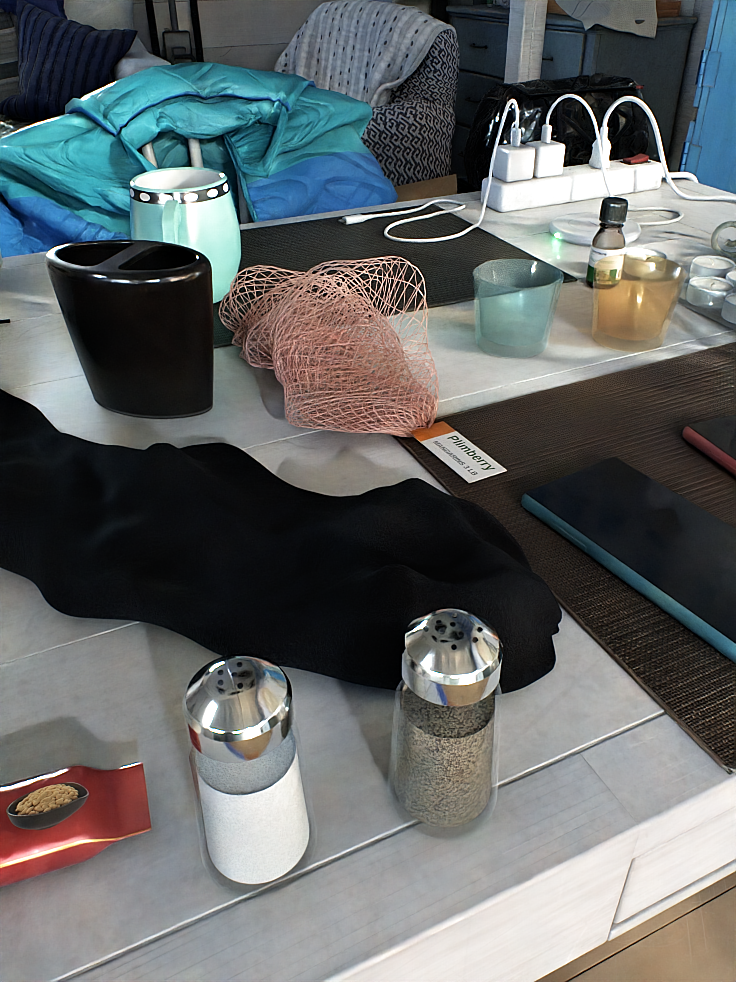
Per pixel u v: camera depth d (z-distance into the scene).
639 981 0.944
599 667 0.358
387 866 0.282
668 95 3.033
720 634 0.357
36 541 0.405
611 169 0.993
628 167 1.001
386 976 0.265
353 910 0.269
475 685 0.251
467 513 0.396
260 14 3.943
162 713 0.339
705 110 1.563
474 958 0.289
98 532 0.410
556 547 0.425
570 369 0.605
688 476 0.479
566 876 0.286
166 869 0.282
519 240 0.866
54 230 0.882
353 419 0.545
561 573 0.407
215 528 0.391
